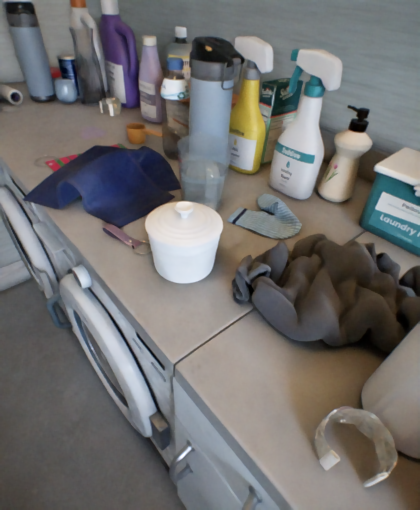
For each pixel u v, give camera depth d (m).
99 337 0.674
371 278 0.421
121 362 0.652
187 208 0.432
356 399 0.353
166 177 0.699
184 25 0.991
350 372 0.377
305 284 0.413
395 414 0.294
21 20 0.886
